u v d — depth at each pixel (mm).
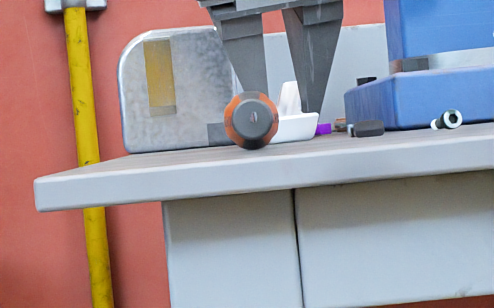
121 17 1146
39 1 1143
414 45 835
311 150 387
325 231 414
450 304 1162
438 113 655
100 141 1148
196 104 752
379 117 720
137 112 747
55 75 1145
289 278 414
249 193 413
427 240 415
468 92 656
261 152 434
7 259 1147
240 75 660
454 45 836
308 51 662
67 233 1149
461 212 415
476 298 1163
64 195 371
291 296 414
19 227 1147
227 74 754
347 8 1153
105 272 1109
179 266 412
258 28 643
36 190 371
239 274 413
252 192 413
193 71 751
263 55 656
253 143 494
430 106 655
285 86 733
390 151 374
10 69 1144
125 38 1147
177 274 412
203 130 753
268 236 413
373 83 745
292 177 373
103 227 1110
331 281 414
